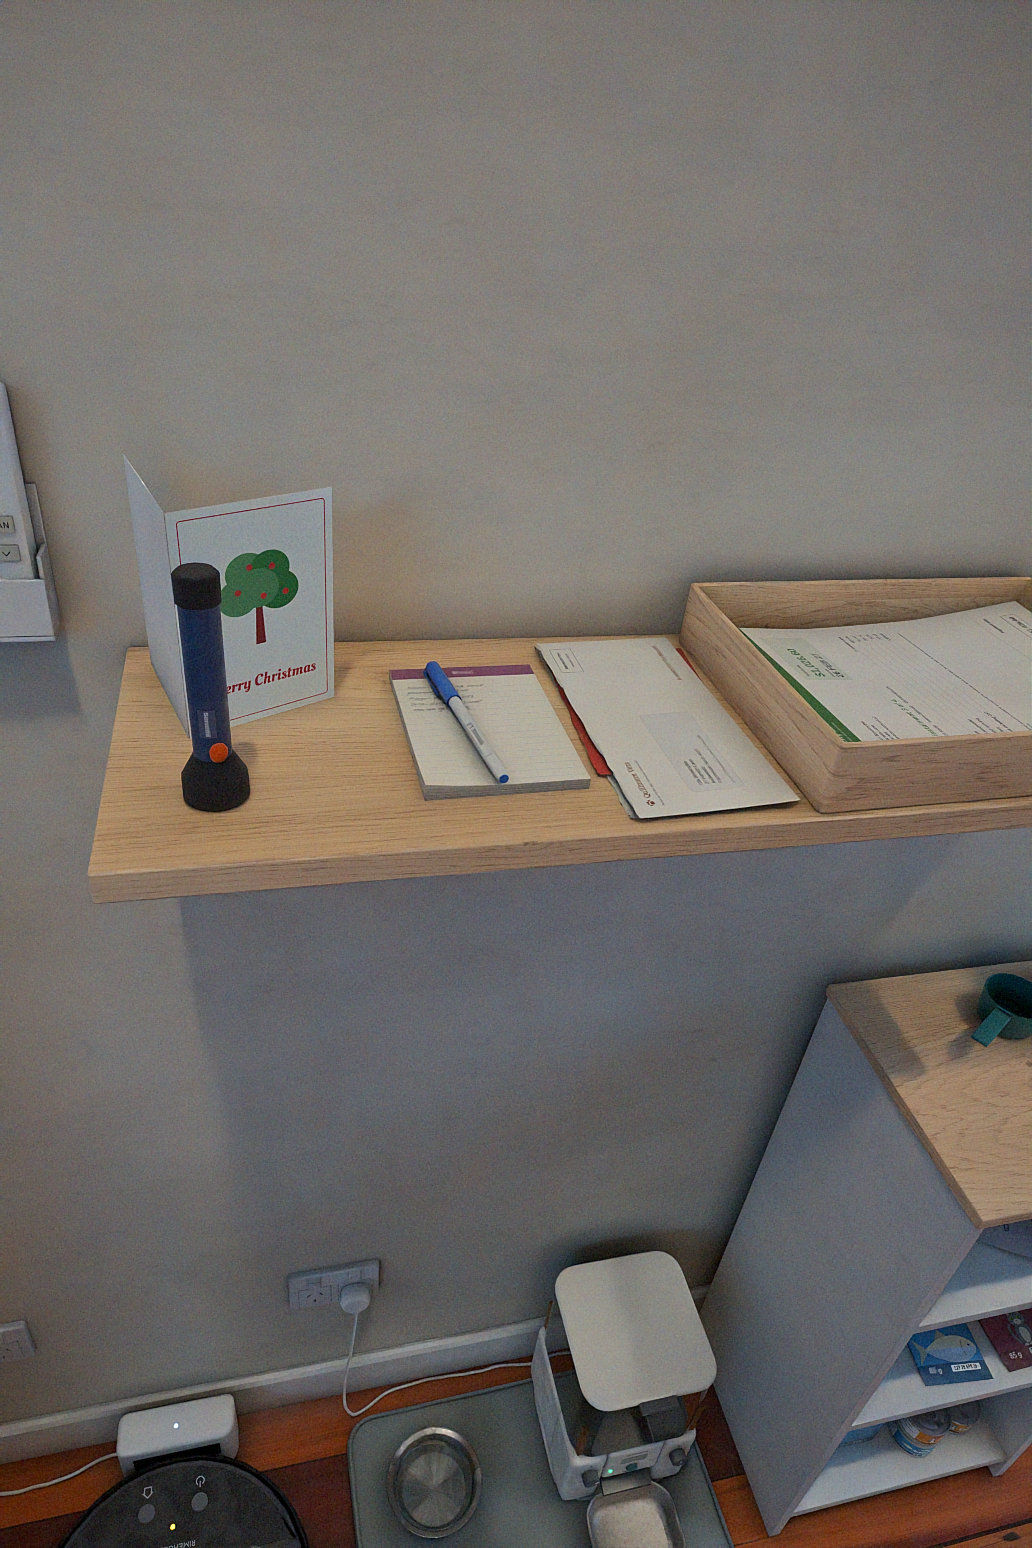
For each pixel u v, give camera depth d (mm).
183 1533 1209
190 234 571
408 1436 1397
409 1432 1401
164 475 645
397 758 620
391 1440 1391
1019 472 795
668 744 655
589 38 560
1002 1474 1429
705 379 691
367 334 624
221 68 530
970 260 685
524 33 552
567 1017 1069
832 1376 1155
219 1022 951
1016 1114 979
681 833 587
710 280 653
